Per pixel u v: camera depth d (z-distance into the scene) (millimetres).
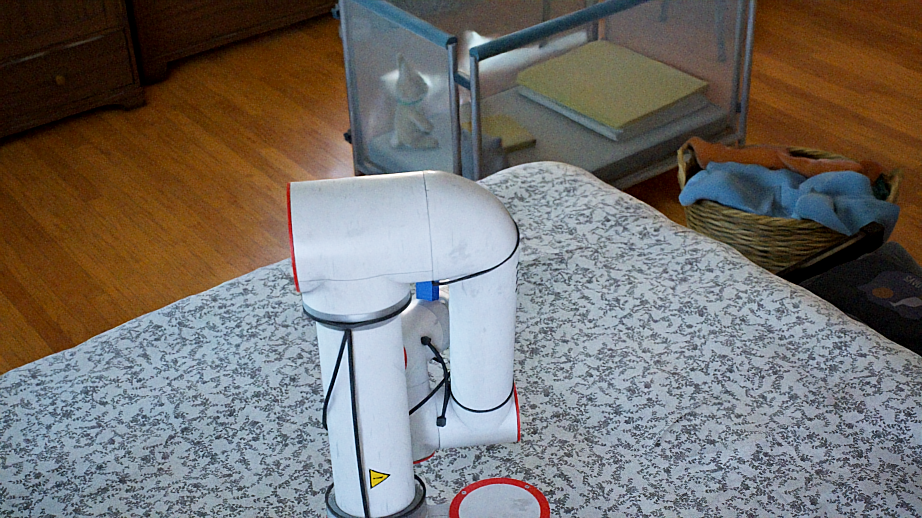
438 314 1773
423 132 4050
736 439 2008
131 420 2122
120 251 4057
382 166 4043
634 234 2501
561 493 1922
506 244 1439
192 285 3886
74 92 4690
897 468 1951
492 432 1733
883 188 3666
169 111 4824
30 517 1948
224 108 4824
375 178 1423
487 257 1428
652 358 2185
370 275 1407
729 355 2182
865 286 2731
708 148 3763
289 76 5020
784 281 2365
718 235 3681
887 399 2065
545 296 2348
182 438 2078
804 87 4751
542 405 2103
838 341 2198
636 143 3937
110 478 2002
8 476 2014
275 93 4906
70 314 3792
